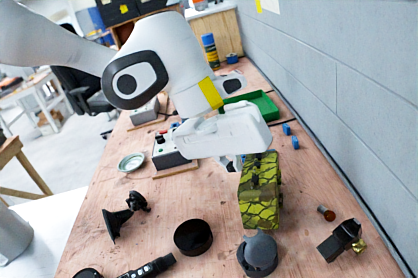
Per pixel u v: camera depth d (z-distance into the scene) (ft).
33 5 24.980
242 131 1.407
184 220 1.952
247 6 3.619
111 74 1.230
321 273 1.339
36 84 10.464
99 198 2.442
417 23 0.789
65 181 7.880
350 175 1.780
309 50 1.932
